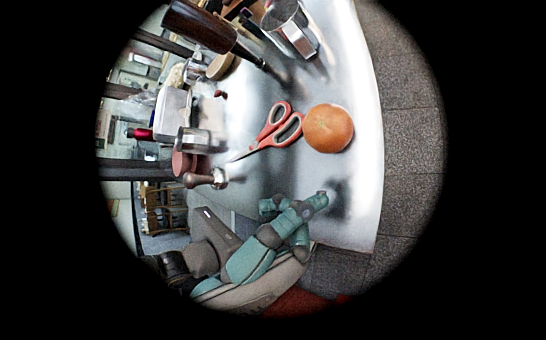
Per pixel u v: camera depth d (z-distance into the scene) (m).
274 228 0.085
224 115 0.369
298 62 0.243
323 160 0.201
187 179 0.280
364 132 0.169
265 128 0.260
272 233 0.082
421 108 0.619
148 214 1.867
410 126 0.663
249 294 0.060
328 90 0.205
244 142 0.308
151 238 1.928
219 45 0.198
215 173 0.338
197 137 0.335
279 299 0.818
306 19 0.170
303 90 0.232
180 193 2.752
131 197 3.487
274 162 0.254
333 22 0.202
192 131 0.368
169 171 0.686
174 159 0.483
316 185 0.203
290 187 0.229
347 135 0.149
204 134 0.393
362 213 0.157
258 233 0.084
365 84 0.170
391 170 0.718
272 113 0.257
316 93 0.217
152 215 1.922
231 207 0.317
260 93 0.294
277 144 0.240
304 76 0.233
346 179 0.177
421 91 0.616
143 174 0.769
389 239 0.647
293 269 0.073
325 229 0.184
